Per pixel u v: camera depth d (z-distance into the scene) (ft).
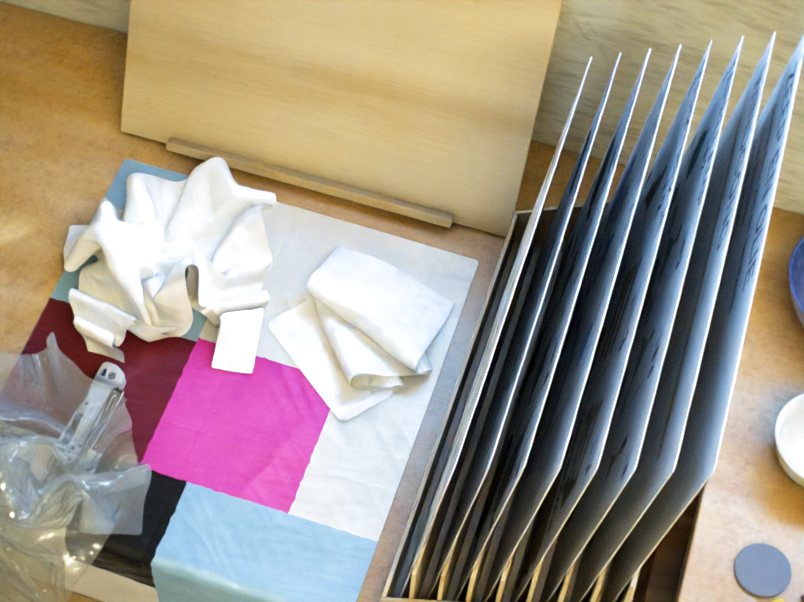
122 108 5.147
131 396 4.610
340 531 4.384
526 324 4.017
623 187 4.266
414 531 4.375
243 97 5.001
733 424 4.646
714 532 4.432
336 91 4.899
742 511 4.475
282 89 4.948
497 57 4.692
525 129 4.789
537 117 5.178
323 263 4.823
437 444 4.378
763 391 4.719
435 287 4.889
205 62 4.973
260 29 4.860
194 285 4.734
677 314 3.867
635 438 3.310
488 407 4.570
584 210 4.510
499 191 4.923
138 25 4.970
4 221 4.973
